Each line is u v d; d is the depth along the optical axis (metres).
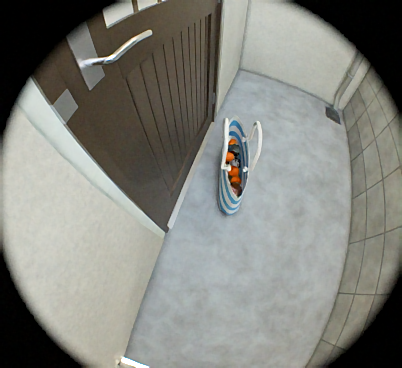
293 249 1.077
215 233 1.115
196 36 0.562
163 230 1.013
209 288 1.002
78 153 0.285
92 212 0.364
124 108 0.378
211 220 1.142
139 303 0.914
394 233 0.604
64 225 0.278
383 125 0.818
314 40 1.008
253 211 1.163
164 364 0.801
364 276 0.749
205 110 1.155
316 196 1.201
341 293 0.908
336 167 1.291
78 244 0.332
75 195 0.295
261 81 1.621
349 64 1.014
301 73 1.426
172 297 0.979
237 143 1.165
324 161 1.305
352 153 1.292
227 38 0.855
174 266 1.045
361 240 0.926
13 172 0.141
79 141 0.264
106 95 0.300
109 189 0.429
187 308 0.957
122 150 0.439
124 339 0.762
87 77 0.224
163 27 0.339
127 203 0.546
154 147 0.650
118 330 0.655
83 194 0.319
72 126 0.234
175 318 0.932
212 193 1.201
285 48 1.244
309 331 0.866
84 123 0.259
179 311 0.949
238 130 1.085
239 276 1.027
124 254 0.589
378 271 0.637
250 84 1.592
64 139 0.237
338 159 1.319
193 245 1.090
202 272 1.035
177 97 0.671
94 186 0.349
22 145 0.146
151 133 0.589
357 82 1.127
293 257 1.059
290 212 1.161
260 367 0.786
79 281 0.347
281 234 1.112
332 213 1.157
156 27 0.315
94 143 0.306
